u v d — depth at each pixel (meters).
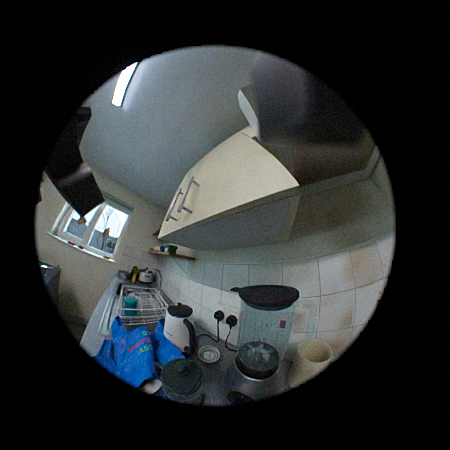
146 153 0.589
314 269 0.178
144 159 0.646
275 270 0.281
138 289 0.632
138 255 1.003
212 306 0.374
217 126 0.432
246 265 0.375
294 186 0.082
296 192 0.089
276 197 0.107
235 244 0.371
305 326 0.095
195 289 0.502
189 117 0.359
